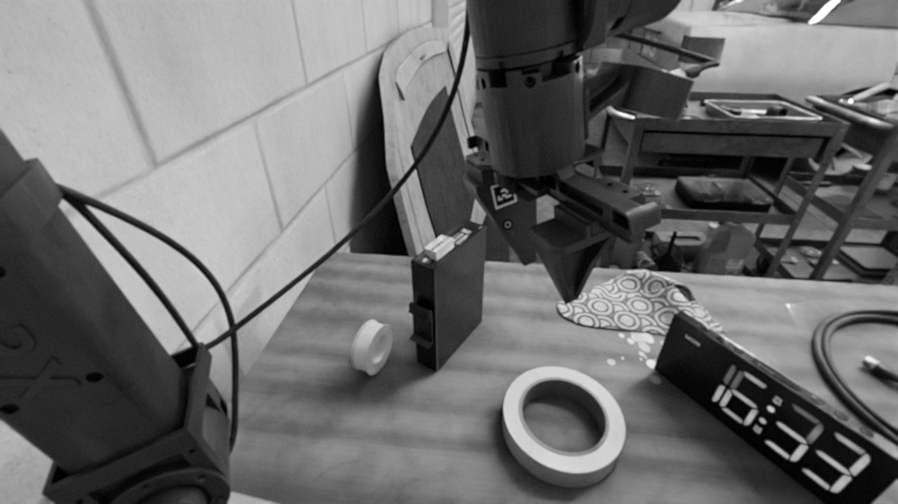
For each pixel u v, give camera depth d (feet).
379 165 4.311
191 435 0.704
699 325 1.340
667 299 1.780
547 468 1.150
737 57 8.546
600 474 1.164
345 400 1.413
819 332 1.661
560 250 0.694
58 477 0.675
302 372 1.513
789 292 1.919
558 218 0.763
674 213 5.218
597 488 1.172
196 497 0.750
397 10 4.708
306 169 2.637
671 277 2.012
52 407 0.587
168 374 0.752
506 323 1.735
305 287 1.932
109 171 1.287
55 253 0.553
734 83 8.715
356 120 3.522
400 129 3.527
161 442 0.684
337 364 1.545
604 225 0.692
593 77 0.808
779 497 1.154
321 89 2.793
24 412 0.573
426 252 1.317
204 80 1.677
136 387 0.641
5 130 1.008
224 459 0.816
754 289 1.936
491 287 1.939
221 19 1.758
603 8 0.653
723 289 1.935
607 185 0.756
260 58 2.061
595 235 0.704
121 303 0.677
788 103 5.403
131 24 1.332
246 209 2.014
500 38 0.656
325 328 1.705
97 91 1.234
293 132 2.441
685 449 1.271
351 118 3.398
